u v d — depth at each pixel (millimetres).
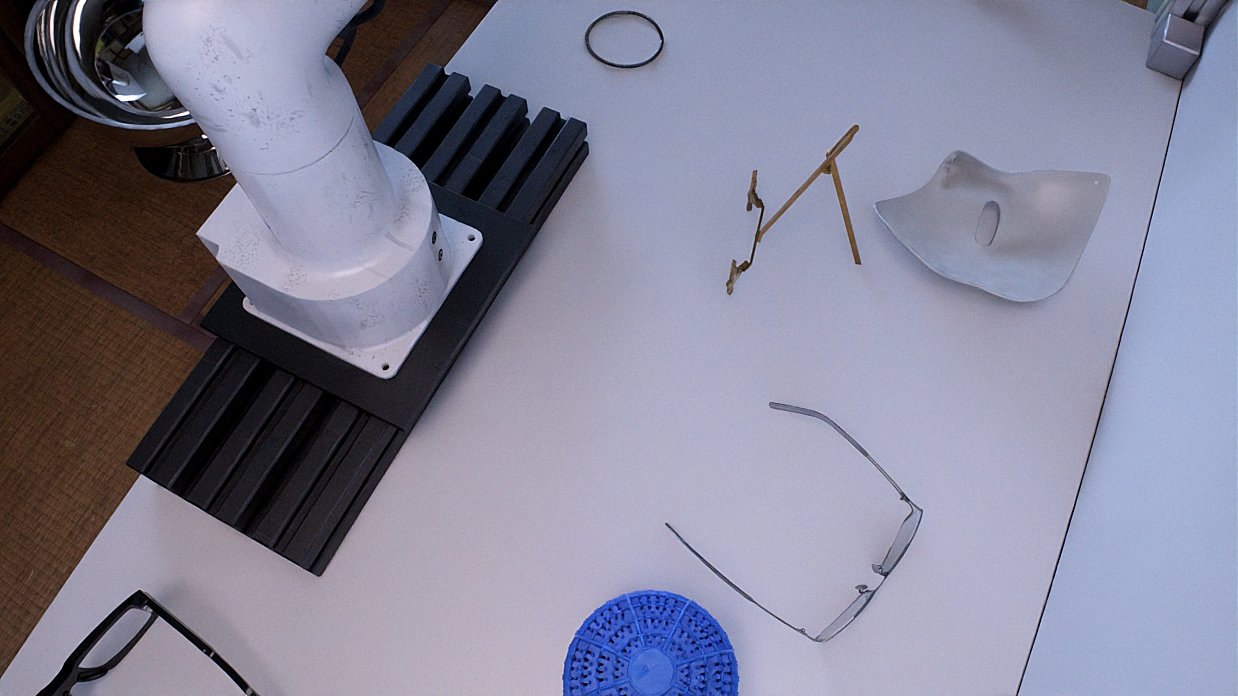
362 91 1655
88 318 1451
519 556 589
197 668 556
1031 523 599
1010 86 764
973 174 712
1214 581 380
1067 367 649
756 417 632
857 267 684
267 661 559
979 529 598
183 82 386
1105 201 713
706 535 596
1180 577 413
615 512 602
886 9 802
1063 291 677
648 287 676
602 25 790
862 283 678
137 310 1456
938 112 751
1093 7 809
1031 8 806
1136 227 703
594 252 689
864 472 615
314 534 554
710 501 606
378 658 561
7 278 1485
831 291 675
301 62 406
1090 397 639
